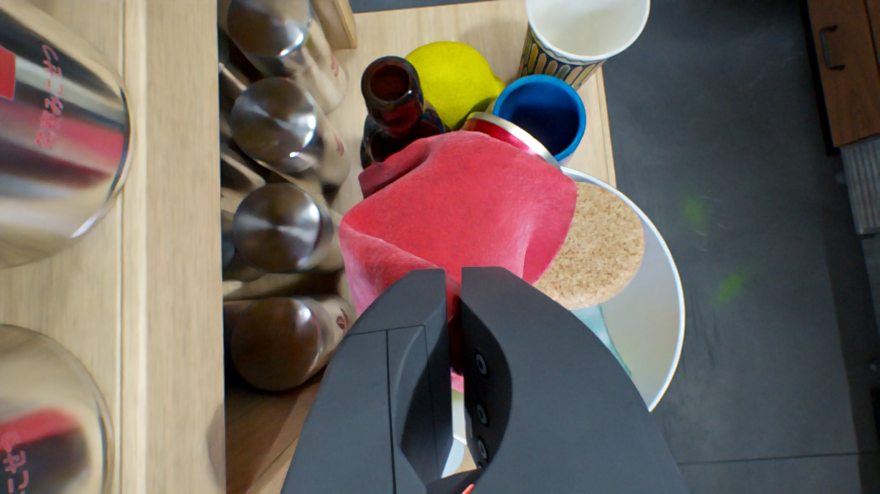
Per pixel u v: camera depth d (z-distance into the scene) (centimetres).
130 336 8.9
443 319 10.4
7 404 7.0
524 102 32.2
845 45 93.5
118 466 8.6
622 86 111.1
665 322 26.5
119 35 9.6
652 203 107.5
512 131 19.3
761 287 104.2
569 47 35.6
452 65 30.4
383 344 8.4
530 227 21.1
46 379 7.9
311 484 5.8
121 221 9.2
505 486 5.6
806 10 109.6
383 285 16.6
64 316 9.0
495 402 9.4
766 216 106.1
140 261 9.1
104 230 9.1
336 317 30.1
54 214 8.1
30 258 8.7
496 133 19.6
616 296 30.9
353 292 21.9
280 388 25.2
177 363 9.9
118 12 9.7
